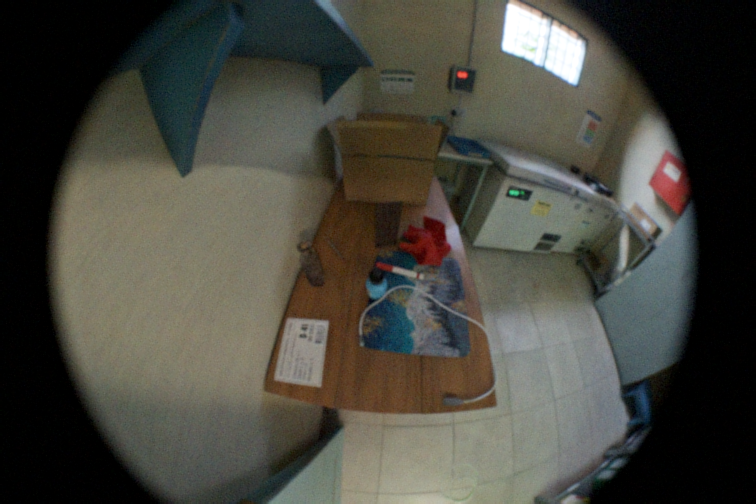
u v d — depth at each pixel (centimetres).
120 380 5.9
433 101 128.7
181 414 11.8
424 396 30.2
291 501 15.7
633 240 84.5
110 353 5.8
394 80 118.4
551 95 92.7
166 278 13.7
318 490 29.7
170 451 7.7
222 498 10.1
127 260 8.9
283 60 24.9
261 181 30.7
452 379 32.0
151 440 6.2
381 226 49.2
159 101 7.3
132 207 9.0
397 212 46.6
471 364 33.7
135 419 5.7
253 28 8.4
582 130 103.1
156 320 12.0
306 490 22.2
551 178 96.6
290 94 32.7
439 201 74.0
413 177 61.9
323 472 35.1
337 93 65.2
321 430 69.5
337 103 67.9
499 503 37.0
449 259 52.9
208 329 19.8
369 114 69.2
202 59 6.1
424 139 50.0
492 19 59.7
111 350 6.0
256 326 31.8
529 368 90.4
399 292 45.9
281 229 40.6
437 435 72.5
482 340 37.0
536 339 102.9
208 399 17.1
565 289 128.7
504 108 118.7
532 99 103.2
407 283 47.6
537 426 64.1
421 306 43.3
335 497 41.3
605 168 109.6
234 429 20.2
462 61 96.3
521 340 104.2
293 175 43.0
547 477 38.3
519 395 80.2
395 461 64.4
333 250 55.5
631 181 77.6
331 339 38.2
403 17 74.5
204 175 17.7
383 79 118.4
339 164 86.0
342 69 43.0
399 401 29.8
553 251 162.3
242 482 16.2
